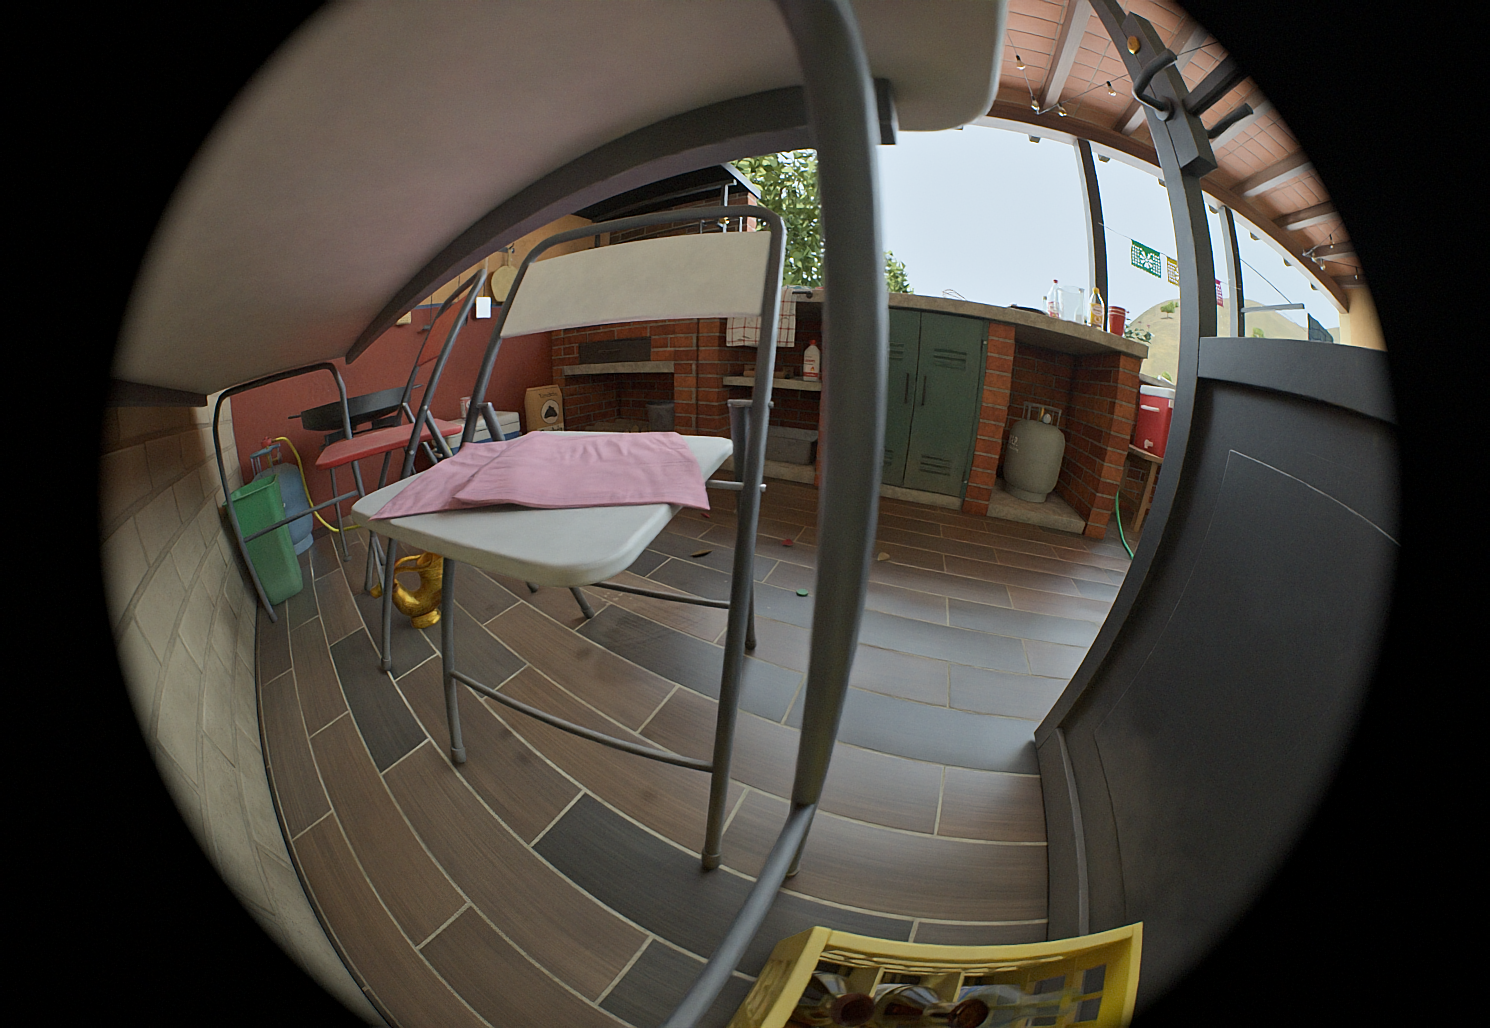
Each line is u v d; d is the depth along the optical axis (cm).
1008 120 110.3
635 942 19.8
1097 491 117.0
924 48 5.8
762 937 22.1
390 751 33.5
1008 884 22.4
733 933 11.4
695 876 30.1
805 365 171.3
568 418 233.3
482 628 69.7
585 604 76.4
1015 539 123.1
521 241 172.1
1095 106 66.7
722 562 107.1
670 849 33.6
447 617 40.7
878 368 11.2
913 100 9.5
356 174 7.0
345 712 35.1
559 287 45.7
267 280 9.1
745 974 17.0
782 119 10.8
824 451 13.0
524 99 8.3
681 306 41.9
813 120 7.5
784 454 188.0
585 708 55.3
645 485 30.0
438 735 41.0
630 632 76.3
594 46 6.2
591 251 46.1
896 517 141.9
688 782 44.3
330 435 73.5
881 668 67.9
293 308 17.5
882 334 11.0
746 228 194.5
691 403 188.0
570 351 213.0
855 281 10.1
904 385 144.0
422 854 20.5
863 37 6.0
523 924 17.8
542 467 32.7
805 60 5.8
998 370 124.6
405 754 34.6
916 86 8.4
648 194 222.9
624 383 268.8
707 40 6.8
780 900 27.1
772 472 184.2
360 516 21.6
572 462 36.2
